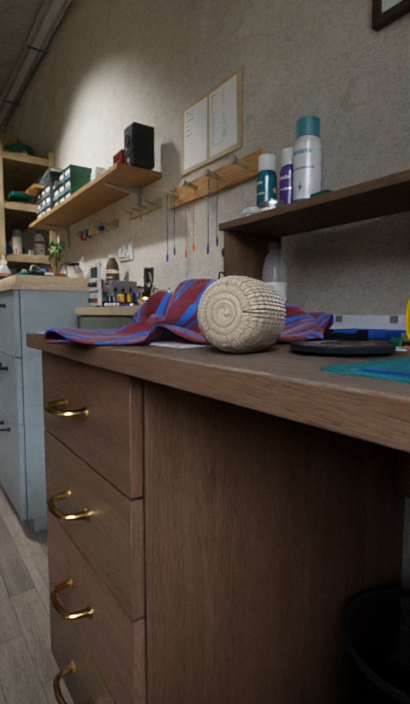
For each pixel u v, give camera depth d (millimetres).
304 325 610
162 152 1769
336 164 1072
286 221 990
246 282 397
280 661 718
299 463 711
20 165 3035
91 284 1491
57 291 1537
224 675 647
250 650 675
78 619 679
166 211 1764
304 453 716
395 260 956
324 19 1083
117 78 2090
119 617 588
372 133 988
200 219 1567
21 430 1501
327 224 1022
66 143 2756
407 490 860
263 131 1279
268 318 402
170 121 1707
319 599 766
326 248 1109
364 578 842
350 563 812
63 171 2334
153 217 1856
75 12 2517
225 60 1410
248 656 674
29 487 1528
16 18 2857
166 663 585
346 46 1034
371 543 847
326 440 747
